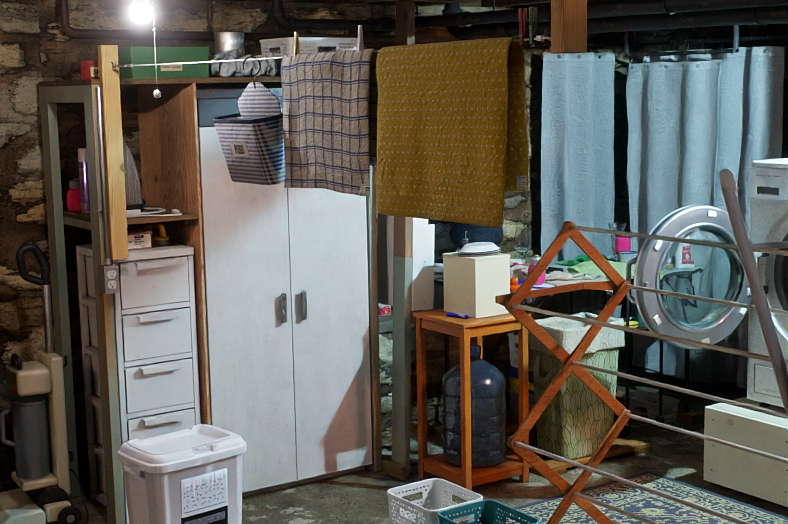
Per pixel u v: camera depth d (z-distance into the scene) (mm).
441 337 5874
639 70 6484
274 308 4952
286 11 5564
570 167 6513
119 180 4479
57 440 4728
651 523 3067
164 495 4046
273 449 5020
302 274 5010
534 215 6536
